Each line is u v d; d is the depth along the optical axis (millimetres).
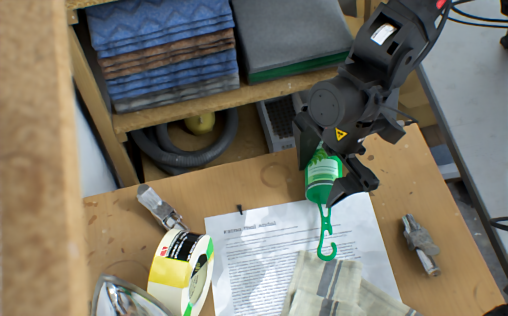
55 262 232
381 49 852
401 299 956
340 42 1650
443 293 956
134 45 1488
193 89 1638
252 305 972
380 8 862
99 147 1708
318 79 1665
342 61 1679
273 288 984
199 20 1483
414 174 1077
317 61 1646
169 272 884
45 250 235
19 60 292
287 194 1078
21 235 240
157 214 1043
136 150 2264
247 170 1114
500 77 1173
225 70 1605
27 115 273
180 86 1623
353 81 865
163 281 884
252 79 1648
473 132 1111
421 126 2038
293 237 1030
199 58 1574
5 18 309
